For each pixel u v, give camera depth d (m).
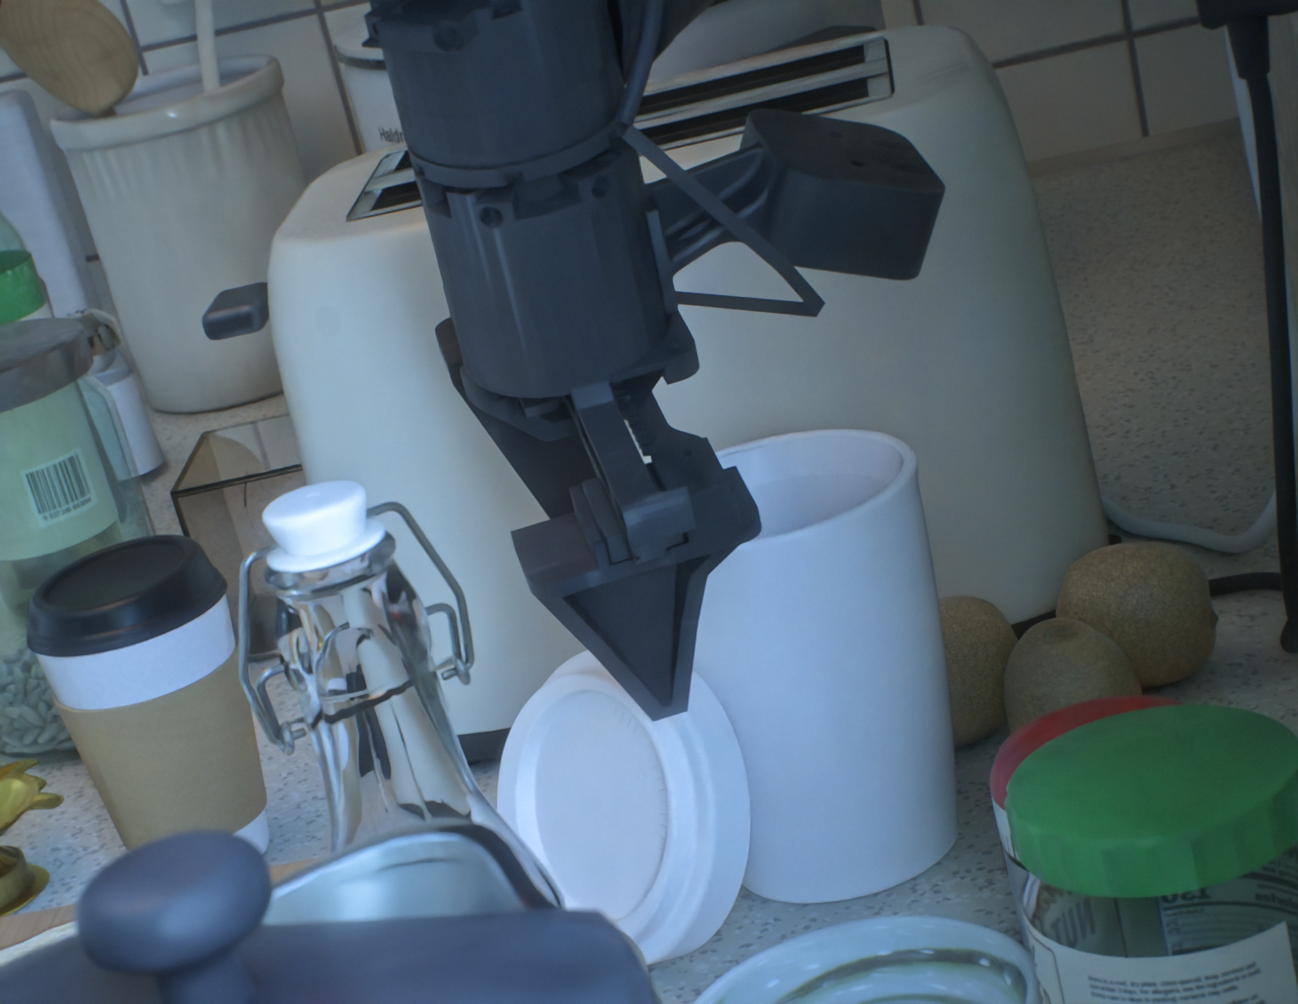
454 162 0.677
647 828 0.767
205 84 1.486
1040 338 0.897
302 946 0.351
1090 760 0.623
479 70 0.659
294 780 0.987
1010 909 0.777
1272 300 0.822
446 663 0.619
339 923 0.360
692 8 0.712
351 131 1.564
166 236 1.441
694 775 0.756
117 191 1.438
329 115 1.561
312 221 0.922
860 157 0.720
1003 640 0.862
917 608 0.781
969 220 0.874
